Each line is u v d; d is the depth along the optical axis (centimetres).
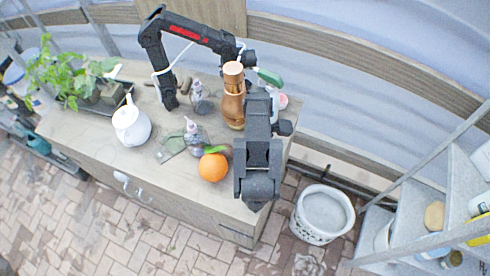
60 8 100.3
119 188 154.0
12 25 122.0
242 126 92.0
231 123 86.2
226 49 70.9
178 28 63.5
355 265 133.5
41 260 173.7
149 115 100.0
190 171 89.2
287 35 77.1
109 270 166.5
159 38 68.5
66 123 105.3
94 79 87.1
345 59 75.0
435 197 99.2
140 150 94.6
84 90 89.3
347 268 151.2
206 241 167.1
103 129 100.6
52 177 198.8
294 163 168.0
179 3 78.6
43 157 188.1
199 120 96.3
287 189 173.6
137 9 87.0
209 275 159.4
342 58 75.3
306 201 142.0
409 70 64.5
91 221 180.2
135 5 85.0
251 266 158.8
